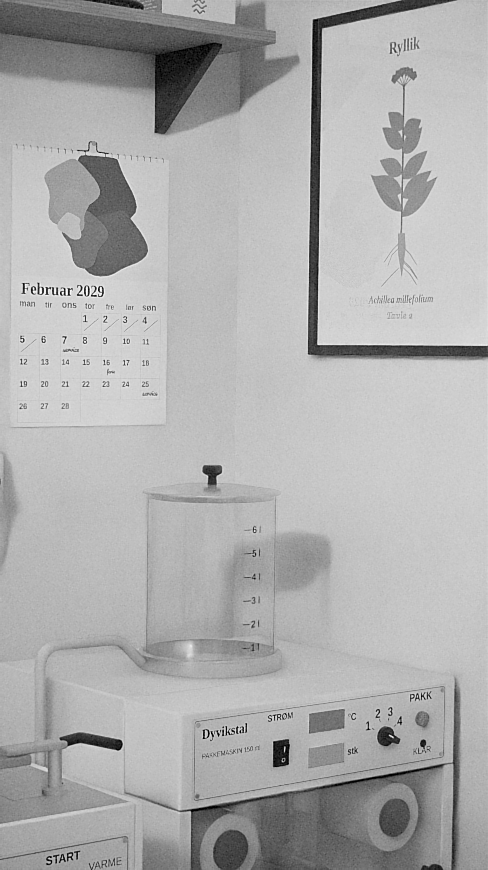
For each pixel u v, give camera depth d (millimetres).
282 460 2977
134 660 2611
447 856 2633
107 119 2888
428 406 2700
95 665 2674
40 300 2821
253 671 2600
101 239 2887
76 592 2889
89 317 2879
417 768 2589
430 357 2695
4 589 2806
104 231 2890
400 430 2749
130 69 2912
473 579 2630
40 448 2836
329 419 2881
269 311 2998
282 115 2963
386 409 2774
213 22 2740
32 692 2610
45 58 2812
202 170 3010
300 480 2940
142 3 2782
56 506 2859
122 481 2936
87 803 2166
